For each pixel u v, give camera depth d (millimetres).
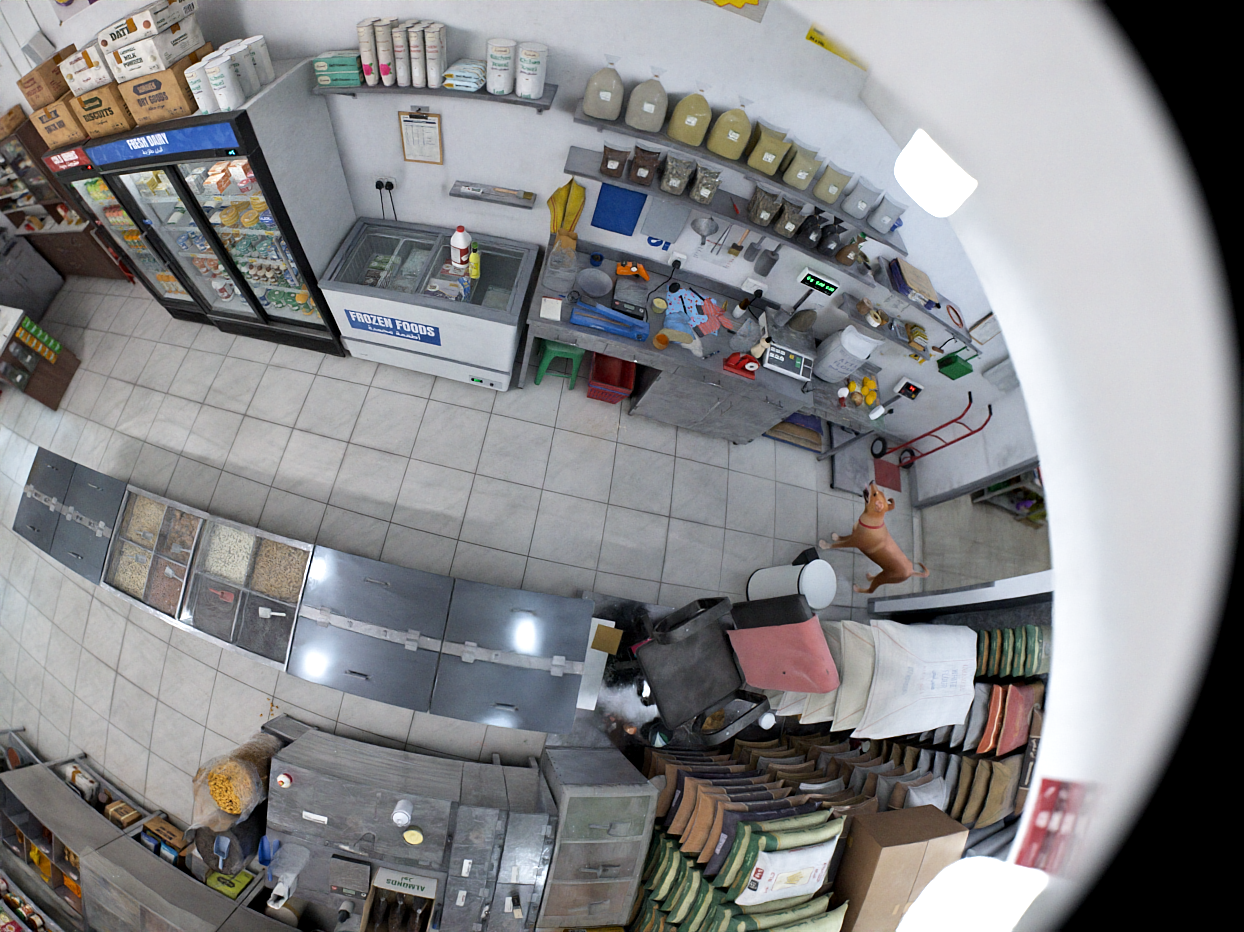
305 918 1520
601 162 1695
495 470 2775
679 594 2504
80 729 1835
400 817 1283
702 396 2407
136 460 2679
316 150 1797
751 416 2433
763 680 1532
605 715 2065
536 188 2042
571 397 2989
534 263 2354
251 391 2926
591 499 2724
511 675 1615
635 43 1182
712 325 2204
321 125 1739
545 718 1548
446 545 2586
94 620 2191
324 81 1402
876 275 1686
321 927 1501
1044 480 374
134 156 1354
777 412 2298
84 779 1515
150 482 2624
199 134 1255
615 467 2810
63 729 1798
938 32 75
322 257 2259
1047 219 54
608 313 2033
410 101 1669
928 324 1779
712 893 923
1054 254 54
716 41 1055
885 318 1835
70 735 1793
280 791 1378
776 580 2215
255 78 1215
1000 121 62
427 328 2420
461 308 2197
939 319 1470
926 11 76
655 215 1964
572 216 2067
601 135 1645
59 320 3198
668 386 2422
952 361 1832
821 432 2672
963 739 1120
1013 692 929
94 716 1905
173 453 2718
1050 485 357
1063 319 54
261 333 2948
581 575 2543
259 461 2731
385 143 1935
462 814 1381
